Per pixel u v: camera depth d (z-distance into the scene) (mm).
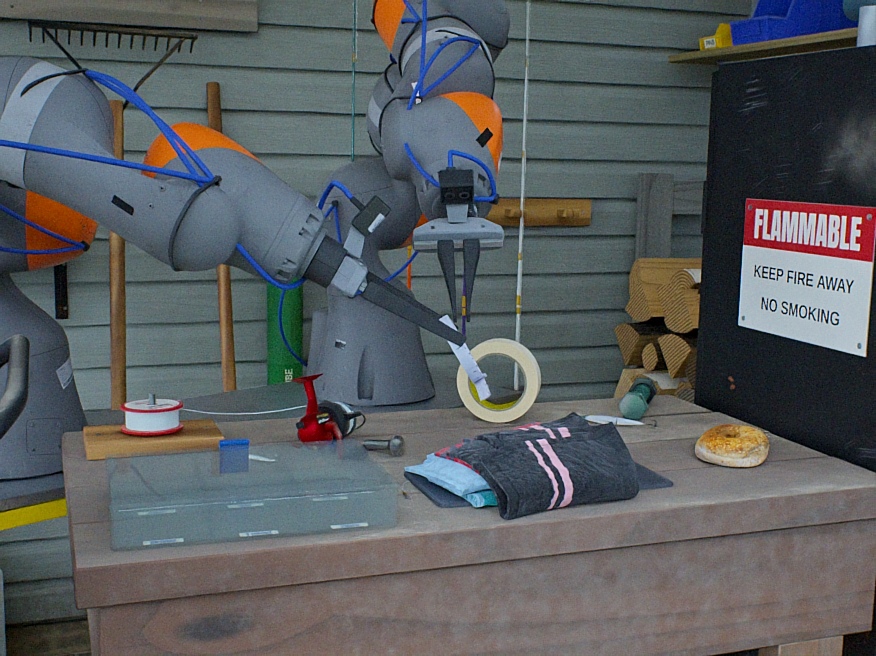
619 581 1156
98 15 2463
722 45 2763
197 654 1011
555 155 2921
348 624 1058
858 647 1359
